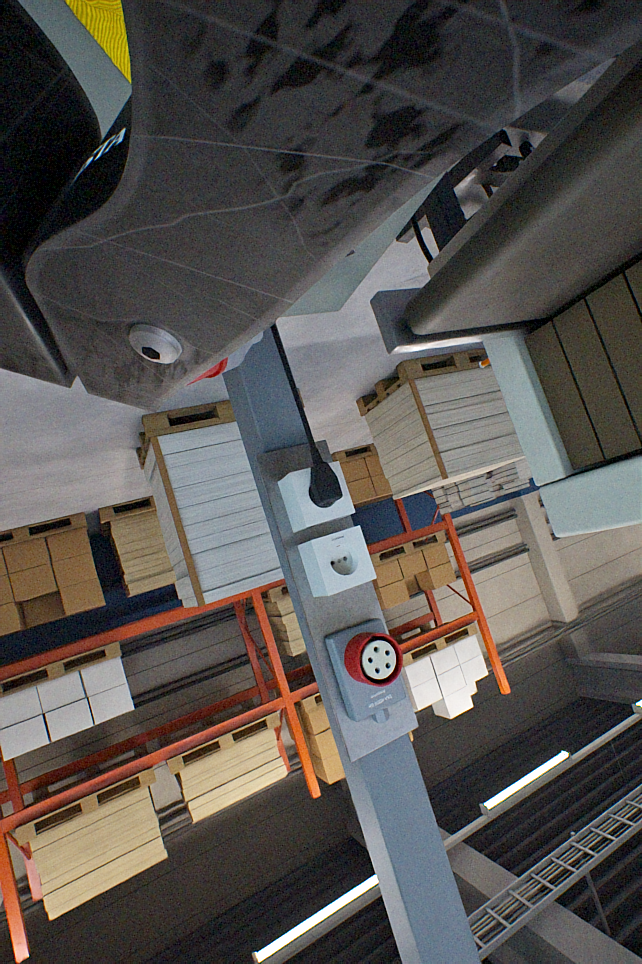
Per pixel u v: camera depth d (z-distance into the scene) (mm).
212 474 3263
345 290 637
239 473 3333
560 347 769
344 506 690
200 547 3137
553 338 776
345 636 680
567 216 496
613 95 407
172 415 3279
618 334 687
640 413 686
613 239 583
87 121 50
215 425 3339
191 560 3090
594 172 441
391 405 4014
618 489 725
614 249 613
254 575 3236
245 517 3282
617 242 595
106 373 56
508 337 833
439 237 831
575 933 3798
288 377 684
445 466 3692
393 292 720
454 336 743
